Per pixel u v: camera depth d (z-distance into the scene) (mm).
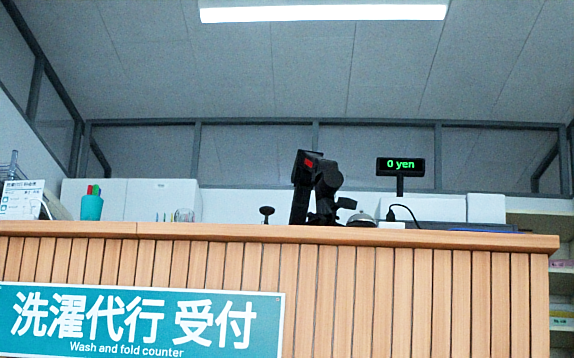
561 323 3327
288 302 1733
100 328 1808
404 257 1696
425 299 1664
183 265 1808
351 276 1713
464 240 1636
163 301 1788
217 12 3271
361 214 1702
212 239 1800
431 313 1670
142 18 3451
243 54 3676
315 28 3384
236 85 3989
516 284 1627
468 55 3430
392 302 1698
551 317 3364
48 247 1896
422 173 1961
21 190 2102
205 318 1757
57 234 1881
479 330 1623
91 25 3547
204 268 1793
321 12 3169
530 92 3669
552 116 3871
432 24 3231
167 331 1770
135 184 4009
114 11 3414
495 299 1632
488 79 3611
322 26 3361
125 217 3979
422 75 3664
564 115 3840
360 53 3543
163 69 3899
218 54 3701
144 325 1786
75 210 4053
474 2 3030
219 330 1743
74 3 3376
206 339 1745
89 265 1860
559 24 3078
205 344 1743
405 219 1907
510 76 3553
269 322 1722
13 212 2087
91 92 4223
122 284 1831
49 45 3759
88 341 1808
